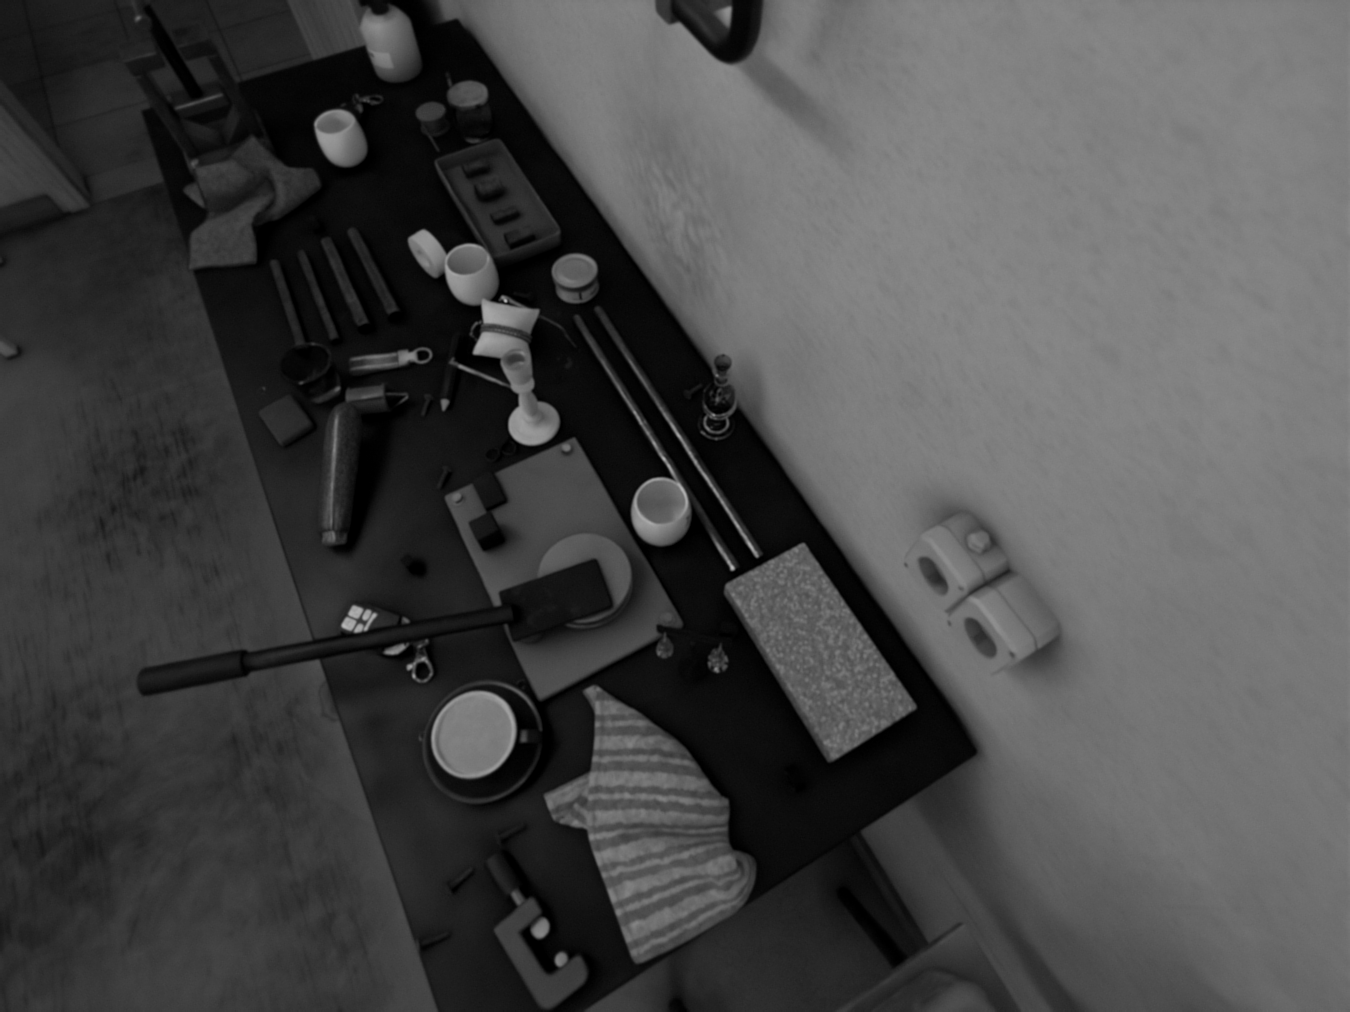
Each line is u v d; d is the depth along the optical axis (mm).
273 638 1764
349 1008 1419
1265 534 413
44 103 2702
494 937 737
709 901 748
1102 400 475
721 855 731
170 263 2334
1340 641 400
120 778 1611
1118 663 571
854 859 1552
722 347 1026
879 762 821
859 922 1247
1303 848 486
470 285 1070
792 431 938
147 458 1995
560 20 1029
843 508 902
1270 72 317
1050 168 434
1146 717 569
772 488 984
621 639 873
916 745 830
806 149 645
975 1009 676
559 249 1185
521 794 801
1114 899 729
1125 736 602
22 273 2307
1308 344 350
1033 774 765
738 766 818
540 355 1084
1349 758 427
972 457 626
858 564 934
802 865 772
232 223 1158
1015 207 470
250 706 1687
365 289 1142
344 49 1833
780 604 875
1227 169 348
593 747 826
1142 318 423
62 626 1771
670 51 786
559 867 768
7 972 1440
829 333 749
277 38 2907
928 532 660
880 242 610
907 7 476
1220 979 631
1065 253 451
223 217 1205
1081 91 396
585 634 875
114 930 1476
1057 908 851
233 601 1806
